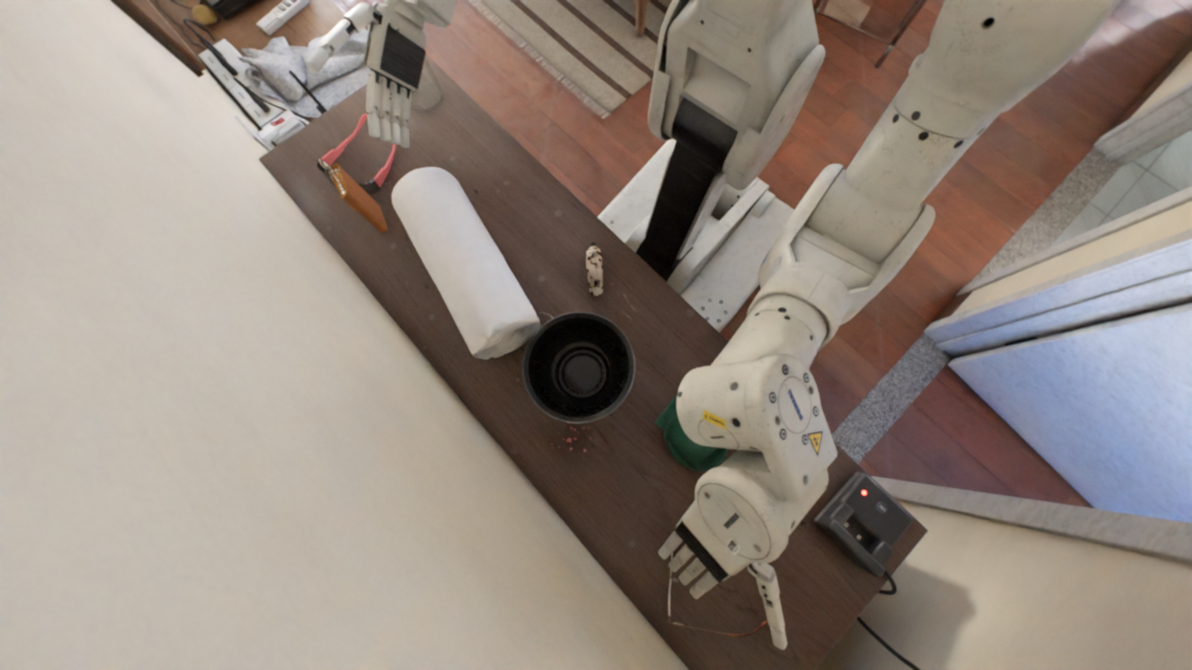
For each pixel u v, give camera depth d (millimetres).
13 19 359
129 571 128
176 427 181
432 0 545
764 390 290
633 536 597
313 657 154
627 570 587
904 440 1389
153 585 130
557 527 559
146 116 451
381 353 501
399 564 234
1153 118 1483
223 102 944
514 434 637
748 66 516
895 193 404
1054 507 575
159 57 740
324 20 1180
